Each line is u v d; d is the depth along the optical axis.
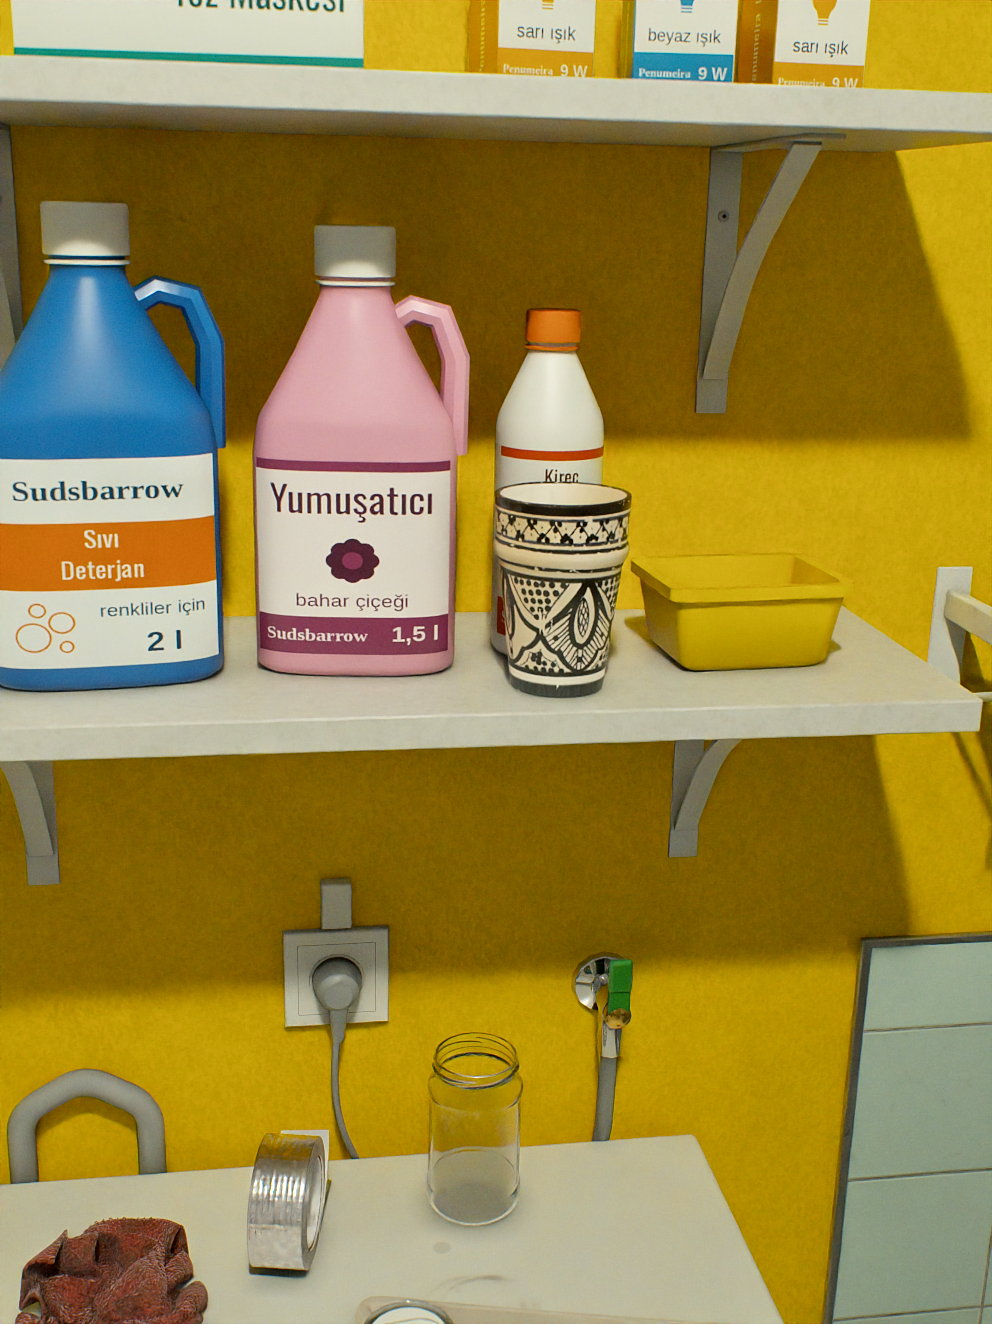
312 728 0.872
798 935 1.241
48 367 0.856
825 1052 1.278
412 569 0.929
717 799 1.194
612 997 1.162
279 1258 1.036
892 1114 1.300
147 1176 1.170
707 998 1.245
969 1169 1.330
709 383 1.092
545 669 0.911
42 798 1.105
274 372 1.045
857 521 1.144
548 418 0.945
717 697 0.927
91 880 1.132
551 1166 1.194
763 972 1.246
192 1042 1.184
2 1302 1.032
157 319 1.023
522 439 0.952
